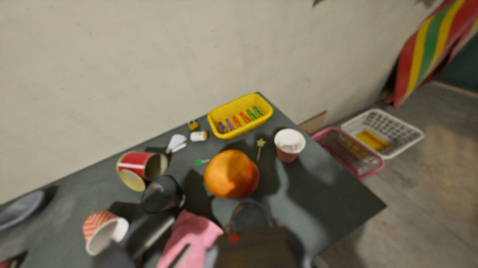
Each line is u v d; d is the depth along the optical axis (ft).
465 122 3.837
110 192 1.442
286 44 1.823
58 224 1.317
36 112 1.221
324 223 0.942
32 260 1.148
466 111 4.043
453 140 3.590
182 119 1.925
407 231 2.668
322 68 2.456
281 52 1.873
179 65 1.452
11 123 1.200
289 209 1.035
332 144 4.173
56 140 1.437
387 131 4.107
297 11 1.593
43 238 1.254
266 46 1.722
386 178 3.318
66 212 1.386
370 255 2.557
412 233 2.638
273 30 1.624
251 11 1.398
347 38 2.220
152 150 1.735
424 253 2.450
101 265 0.473
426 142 3.687
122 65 1.254
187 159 1.533
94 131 1.537
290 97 2.630
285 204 1.062
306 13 1.655
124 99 1.448
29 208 1.493
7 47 0.934
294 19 1.642
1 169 1.403
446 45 2.831
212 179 0.990
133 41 1.178
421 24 2.841
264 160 1.343
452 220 2.649
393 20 2.396
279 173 1.230
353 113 4.722
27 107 1.175
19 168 1.467
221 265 0.398
